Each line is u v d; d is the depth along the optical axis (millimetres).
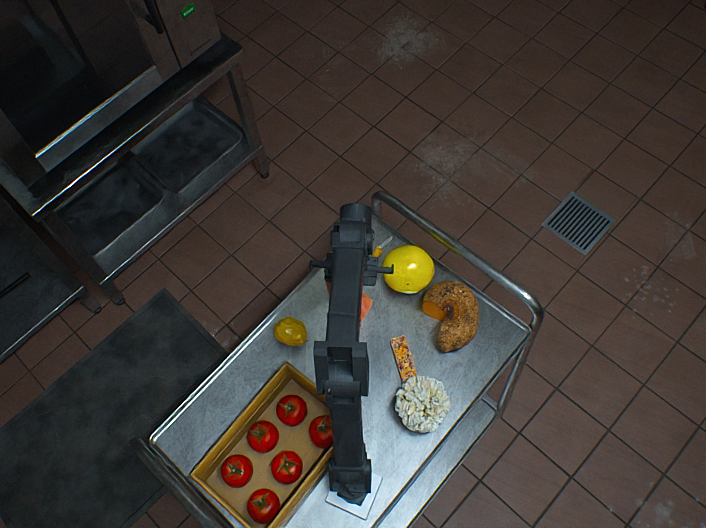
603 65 2994
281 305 1639
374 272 1421
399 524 1997
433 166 2816
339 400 1169
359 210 1317
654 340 2400
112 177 2668
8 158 1870
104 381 2486
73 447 2381
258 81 3111
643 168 2732
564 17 3143
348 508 1402
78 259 2295
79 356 2547
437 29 3171
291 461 1412
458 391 1513
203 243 2732
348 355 1124
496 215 2685
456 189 2756
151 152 2710
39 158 1948
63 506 2290
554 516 2161
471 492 2215
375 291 1642
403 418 1454
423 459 1451
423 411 1426
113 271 2472
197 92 2204
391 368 1550
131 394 2454
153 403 2432
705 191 2660
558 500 2182
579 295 2501
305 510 1422
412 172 2812
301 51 3176
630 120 2846
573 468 2224
